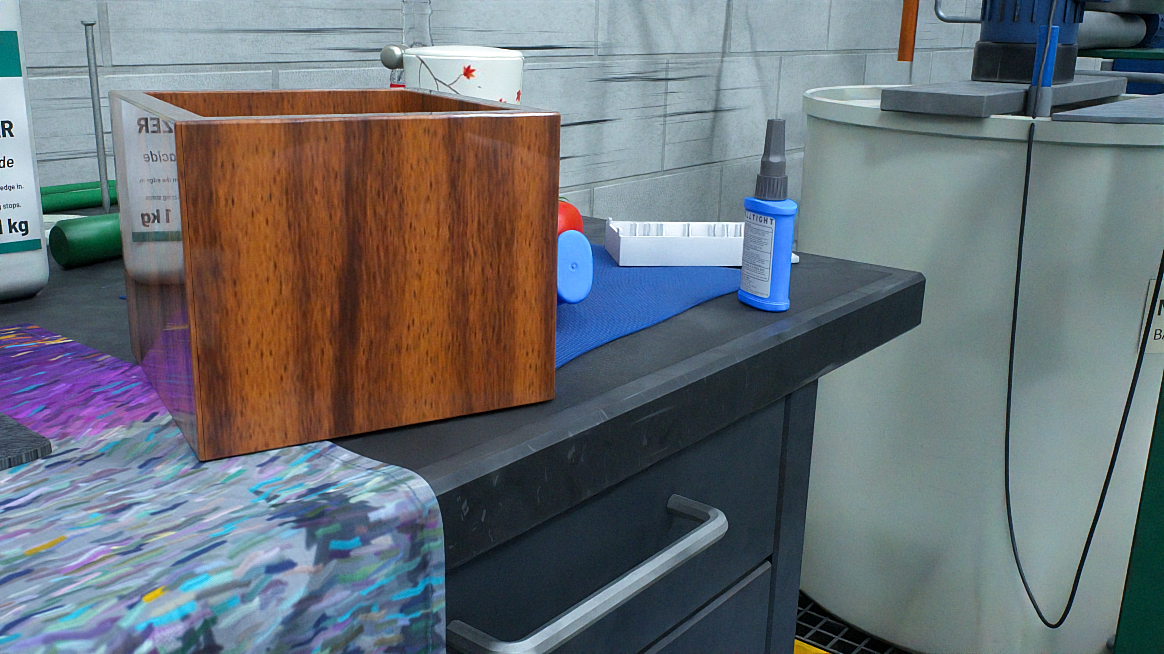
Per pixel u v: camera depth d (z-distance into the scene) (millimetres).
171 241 395
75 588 311
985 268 1434
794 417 736
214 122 372
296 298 402
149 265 445
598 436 466
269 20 1217
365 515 366
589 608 506
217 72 1179
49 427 432
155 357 459
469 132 421
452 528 402
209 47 1165
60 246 690
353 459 408
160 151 393
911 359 1519
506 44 1524
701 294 663
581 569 566
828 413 1659
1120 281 1398
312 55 1271
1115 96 1899
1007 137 1375
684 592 660
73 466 394
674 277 707
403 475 390
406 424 439
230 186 380
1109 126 1337
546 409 468
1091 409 1446
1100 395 1441
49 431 428
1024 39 1596
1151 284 1401
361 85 1336
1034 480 1482
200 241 379
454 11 1434
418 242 422
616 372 519
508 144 431
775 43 2112
